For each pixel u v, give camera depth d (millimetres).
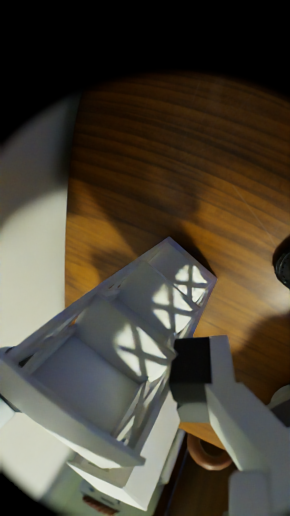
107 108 83
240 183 85
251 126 73
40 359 60
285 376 132
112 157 96
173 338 89
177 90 72
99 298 61
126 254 123
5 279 118
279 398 125
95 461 53
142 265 84
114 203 108
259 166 79
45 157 101
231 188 87
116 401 70
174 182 94
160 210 103
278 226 89
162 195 99
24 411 51
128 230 114
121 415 68
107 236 121
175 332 97
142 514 1078
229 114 72
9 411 62
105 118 86
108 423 64
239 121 73
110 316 63
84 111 87
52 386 61
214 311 124
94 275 140
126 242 119
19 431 210
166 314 93
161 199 100
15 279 125
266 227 91
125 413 66
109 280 66
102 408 66
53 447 353
